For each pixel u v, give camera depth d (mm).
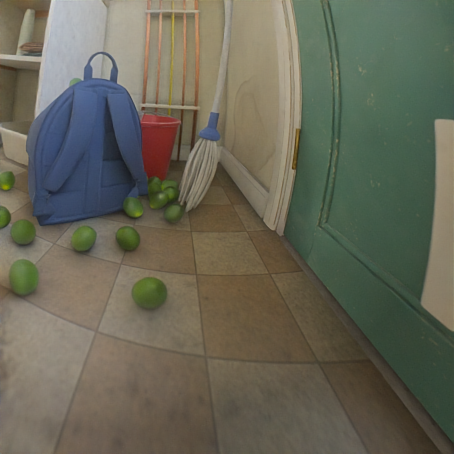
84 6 942
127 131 479
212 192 575
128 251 309
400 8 122
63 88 767
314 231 194
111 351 102
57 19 715
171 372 76
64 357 90
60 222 389
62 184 410
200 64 1065
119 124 475
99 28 1154
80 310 159
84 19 948
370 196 126
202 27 1107
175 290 198
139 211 440
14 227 284
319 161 247
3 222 309
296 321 95
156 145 692
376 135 145
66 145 397
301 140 323
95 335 121
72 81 572
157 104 1029
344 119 217
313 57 319
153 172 680
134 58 1171
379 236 92
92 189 445
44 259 258
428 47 88
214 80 1024
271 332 94
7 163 692
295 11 391
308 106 320
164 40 1149
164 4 1199
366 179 141
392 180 104
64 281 212
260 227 333
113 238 353
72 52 838
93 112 452
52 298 173
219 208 465
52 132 425
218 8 1105
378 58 160
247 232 327
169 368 80
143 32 1193
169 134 713
